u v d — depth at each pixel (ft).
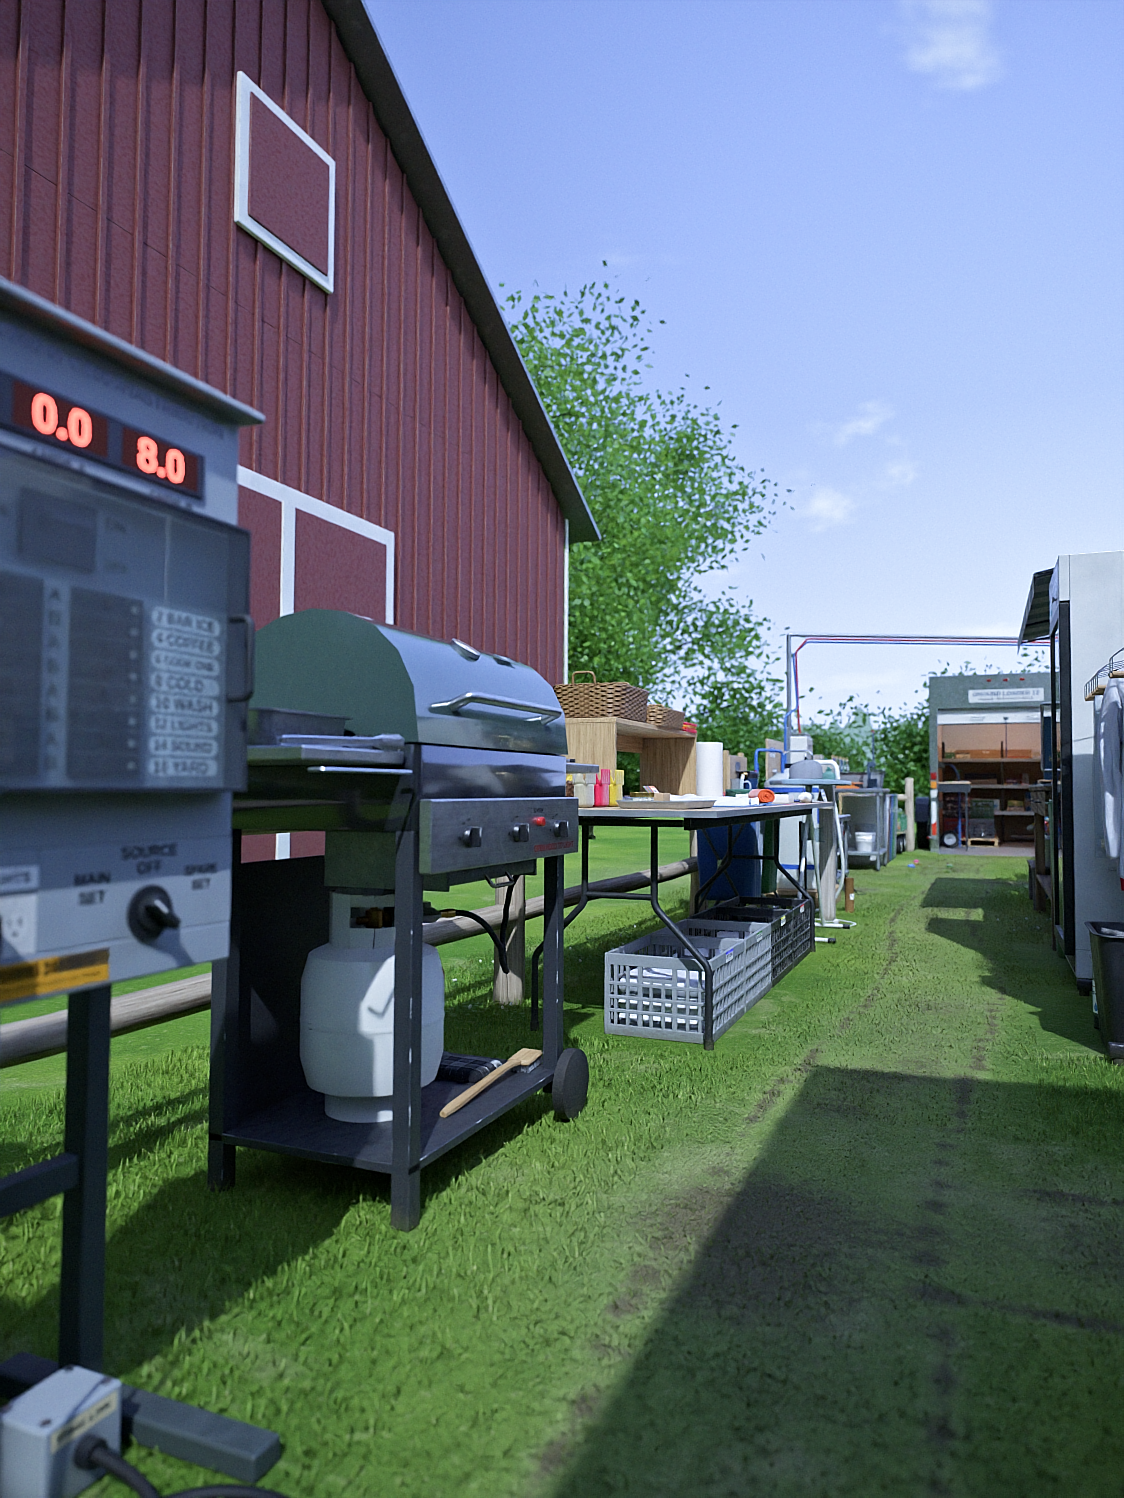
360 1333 4.823
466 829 6.338
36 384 3.298
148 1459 3.912
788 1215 6.184
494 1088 7.493
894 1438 4.060
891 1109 8.167
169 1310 5.027
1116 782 10.398
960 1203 6.376
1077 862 13.308
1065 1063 9.670
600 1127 7.777
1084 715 13.347
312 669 6.358
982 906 22.804
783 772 23.013
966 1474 3.848
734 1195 6.485
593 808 10.089
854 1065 9.565
